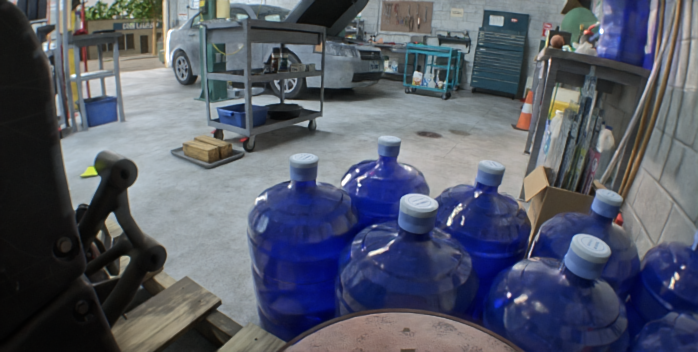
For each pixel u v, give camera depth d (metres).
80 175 1.567
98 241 0.408
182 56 5.151
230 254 1.095
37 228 0.174
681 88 0.895
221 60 3.737
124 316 0.583
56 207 0.188
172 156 1.962
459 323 0.320
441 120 3.582
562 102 3.076
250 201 1.481
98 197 0.295
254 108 2.381
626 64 1.202
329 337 0.290
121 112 2.720
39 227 0.175
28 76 0.148
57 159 0.184
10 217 0.151
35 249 0.172
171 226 1.215
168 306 0.681
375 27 7.895
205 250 1.098
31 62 0.148
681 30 0.874
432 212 0.489
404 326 0.305
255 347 0.616
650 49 1.247
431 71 7.258
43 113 0.166
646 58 1.257
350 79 4.058
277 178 1.754
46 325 0.179
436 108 4.342
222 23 1.866
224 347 0.603
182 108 3.411
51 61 3.441
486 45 6.267
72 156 1.835
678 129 0.901
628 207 1.306
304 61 3.873
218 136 2.259
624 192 1.030
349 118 3.316
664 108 1.051
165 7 8.774
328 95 4.743
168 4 8.738
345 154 2.217
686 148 0.820
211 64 3.706
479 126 3.461
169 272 0.961
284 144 2.341
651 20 1.222
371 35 7.888
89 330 0.221
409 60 7.736
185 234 1.176
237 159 1.988
